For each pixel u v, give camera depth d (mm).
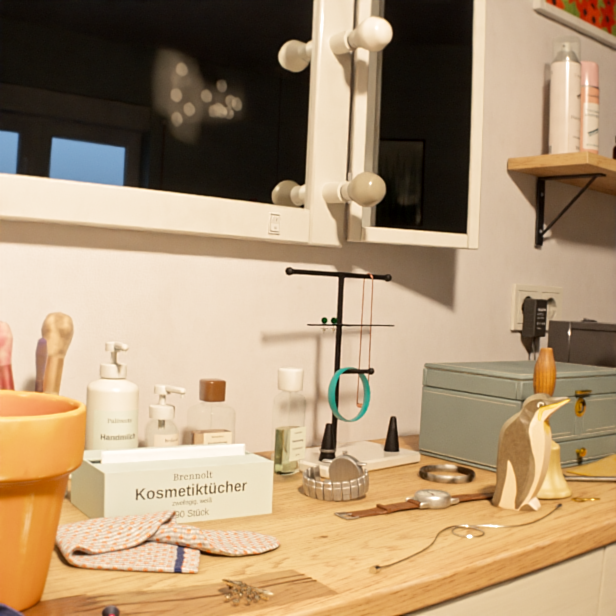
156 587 570
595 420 1087
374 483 936
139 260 971
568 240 1544
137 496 712
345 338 1188
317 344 1155
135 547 644
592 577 791
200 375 1034
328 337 1167
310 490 854
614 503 868
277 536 713
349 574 621
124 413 833
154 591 561
